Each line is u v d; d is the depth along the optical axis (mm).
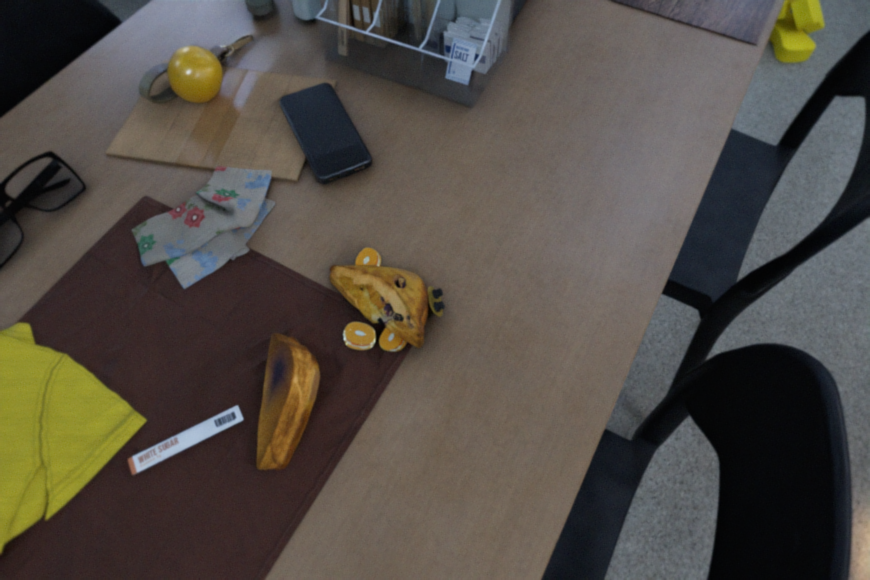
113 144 701
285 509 492
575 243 624
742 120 1717
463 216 644
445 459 511
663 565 1127
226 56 769
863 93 874
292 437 498
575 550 729
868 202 613
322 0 843
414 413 533
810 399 494
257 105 731
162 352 566
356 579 465
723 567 534
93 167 688
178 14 831
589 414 530
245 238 632
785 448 510
